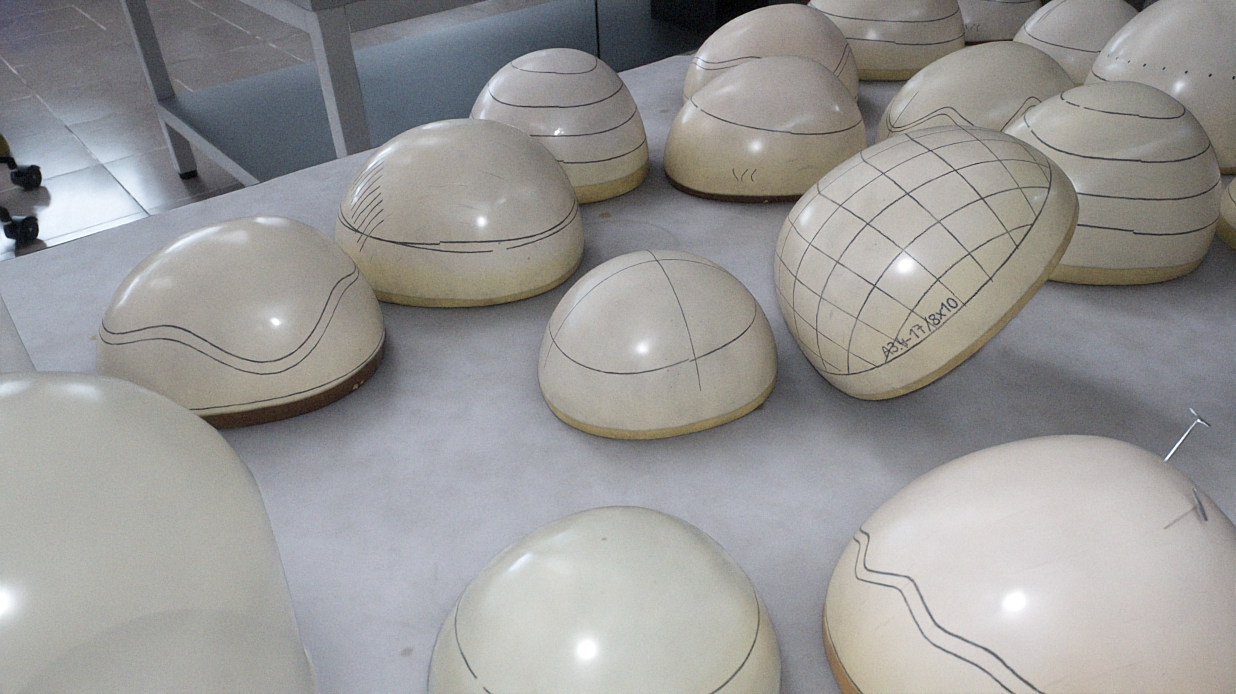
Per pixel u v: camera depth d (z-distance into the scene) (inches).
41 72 140.83
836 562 19.44
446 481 21.95
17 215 93.97
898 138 22.34
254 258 23.41
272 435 23.62
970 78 32.93
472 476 22.06
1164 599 14.26
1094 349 25.23
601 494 21.39
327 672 17.71
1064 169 26.89
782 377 24.76
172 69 139.40
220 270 23.18
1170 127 26.47
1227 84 32.11
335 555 20.17
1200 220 26.99
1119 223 26.72
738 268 29.54
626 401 22.31
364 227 27.83
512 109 32.53
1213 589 14.41
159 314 22.99
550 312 27.86
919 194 20.75
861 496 21.00
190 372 23.02
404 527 20.77
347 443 23.24
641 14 119.91
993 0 45.82
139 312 23.16
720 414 22.95
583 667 14.49
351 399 24.72
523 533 20.48
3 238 95.40
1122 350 25.14
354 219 28.09
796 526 20.32
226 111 96.48
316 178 36.58
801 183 32.82
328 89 62.09
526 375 25.29
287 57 142.08
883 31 41.96
